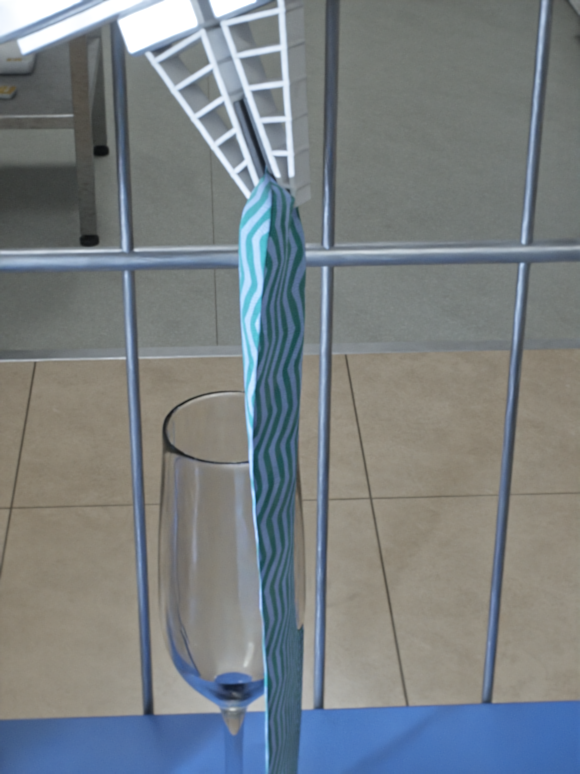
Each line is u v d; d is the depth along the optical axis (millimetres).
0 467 2687
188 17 431
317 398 2889
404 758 753
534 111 645
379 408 2860
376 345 3058
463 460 2713
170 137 3988
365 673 2238
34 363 2997
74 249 665
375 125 4067
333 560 2466
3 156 3875
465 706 784
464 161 3863
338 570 2444
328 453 718
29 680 2221
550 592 2399
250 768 746
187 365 2991
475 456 2724
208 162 3849
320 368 697
